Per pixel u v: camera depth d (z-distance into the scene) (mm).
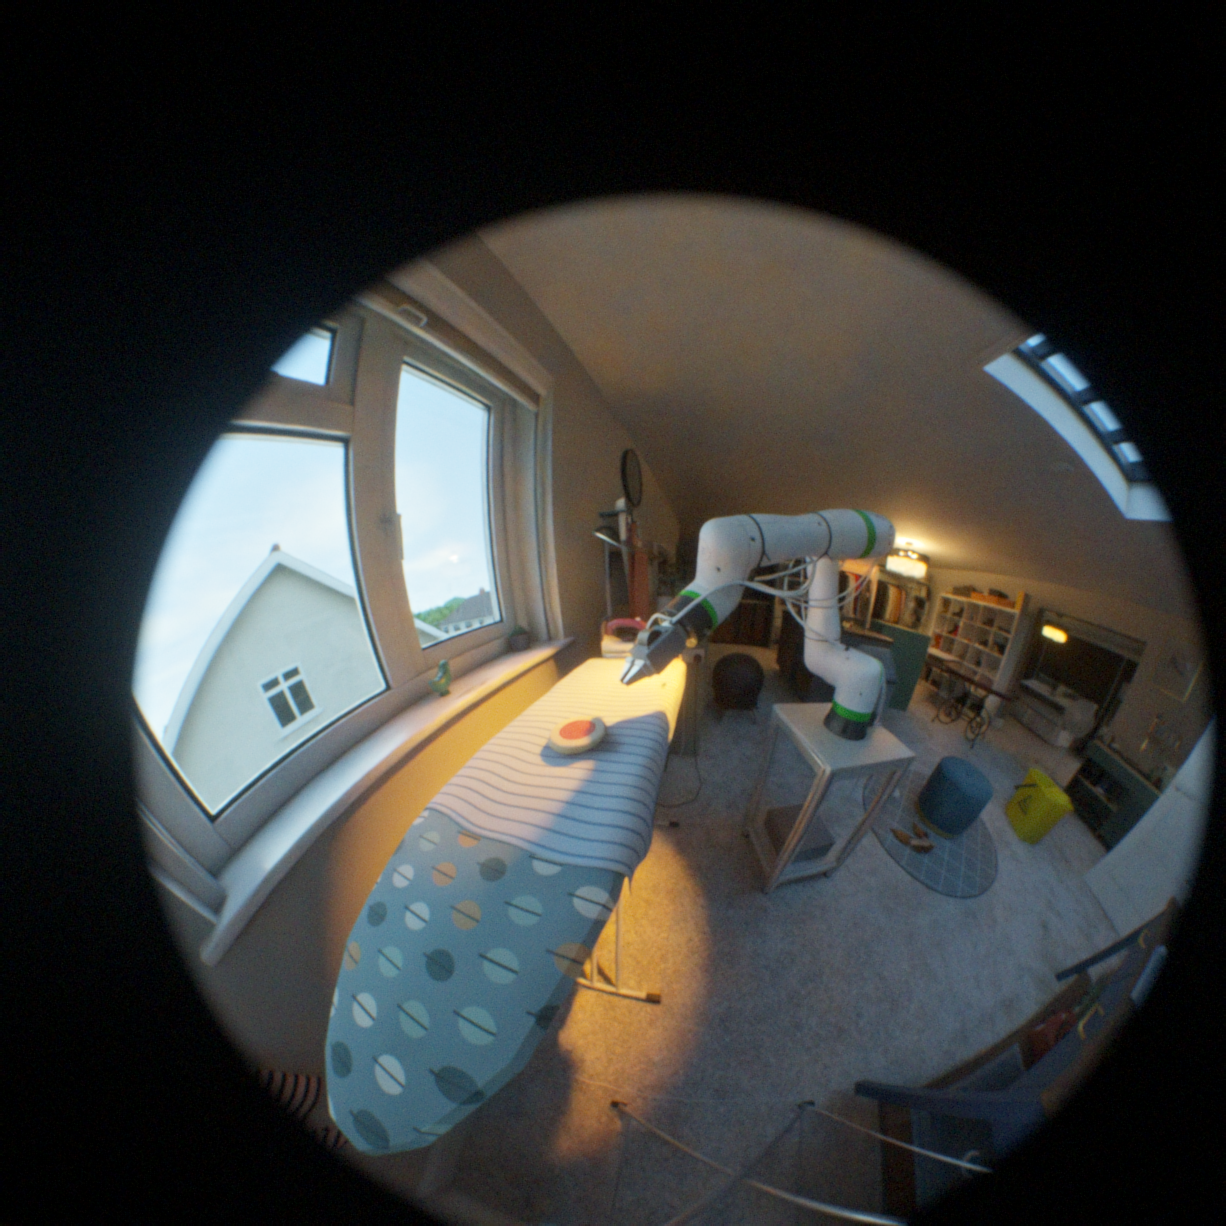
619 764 397
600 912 216
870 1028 426
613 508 1250
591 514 1019
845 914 859
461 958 142
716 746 1993
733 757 1874
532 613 962
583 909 212
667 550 2767
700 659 1476
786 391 600
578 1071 389
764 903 966
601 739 441
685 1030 545
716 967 747
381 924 135
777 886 1031
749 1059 437
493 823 284
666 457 1546
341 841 215
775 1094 314
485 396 320
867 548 399
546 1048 439
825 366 360
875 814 768
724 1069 416
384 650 395
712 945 825
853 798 1468
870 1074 279
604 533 972
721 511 3183
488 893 206
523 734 470
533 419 493
